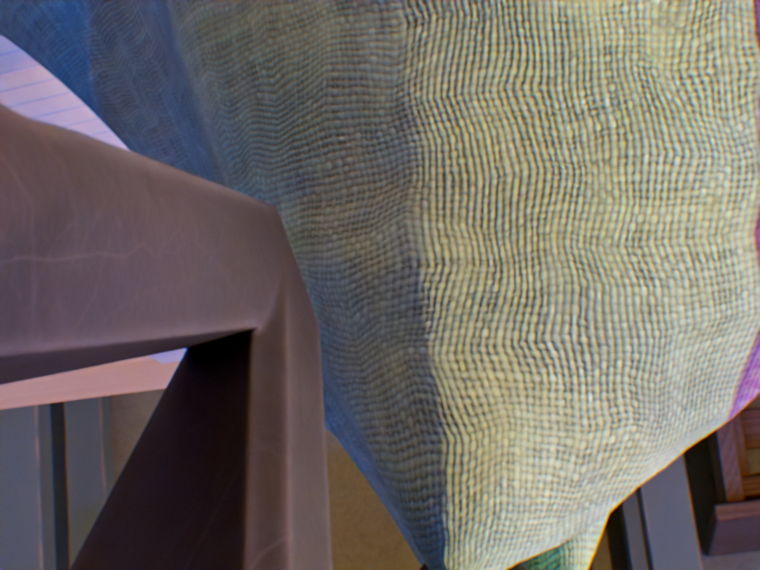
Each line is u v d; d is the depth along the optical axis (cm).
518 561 13.1
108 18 21.5
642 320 12.8
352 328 13.4
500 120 12.9
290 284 11.6
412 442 12.9
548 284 12.7
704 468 198.4
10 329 6.5
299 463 9.6
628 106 12.9
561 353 12.7
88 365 9.4
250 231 10.7
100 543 9.1
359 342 13.3
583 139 12.9
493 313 12.7
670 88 13.0
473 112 13.0
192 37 15.7
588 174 12.8
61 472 207.1
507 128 12.9
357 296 13.3
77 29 22.6
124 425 208.2
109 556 8.9
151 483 9.4
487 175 12.9
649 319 12.8
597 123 12.9
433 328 12.8
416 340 12.9
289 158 14.0
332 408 16.0
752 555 194.3
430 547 12.7
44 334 6.9
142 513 9.1
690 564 160.8
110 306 7.6
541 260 12.8
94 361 9.1
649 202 12.8
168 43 19.1
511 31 13.0
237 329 10.0
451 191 12.9
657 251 12.8
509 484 12.6
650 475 13.2
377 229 13.2
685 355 13.0
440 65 13.1
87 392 55.8
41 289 6.7
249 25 14.4
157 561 8.6
